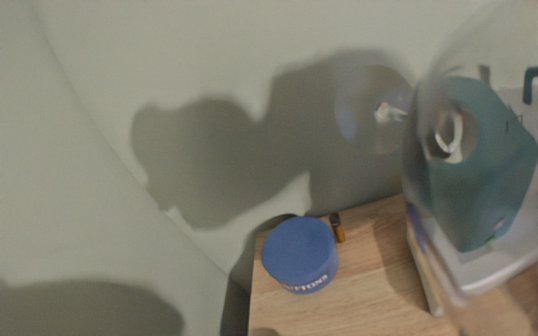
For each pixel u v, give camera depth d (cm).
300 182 49.7
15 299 15.5
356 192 51.2
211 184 50.5
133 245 43.6
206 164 47.3
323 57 33.9
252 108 39.7
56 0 22.5
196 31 31.2
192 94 38.0
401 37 30.5
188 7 28.7
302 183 49.9
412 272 35.5
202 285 61.3
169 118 40.8
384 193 51.3
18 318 14.6
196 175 49.1
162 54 33.2
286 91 37.7
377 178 48.6
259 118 40.9
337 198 52.4
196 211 56.1
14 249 18.4
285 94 38.1
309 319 37.1
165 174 49.1
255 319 40.7
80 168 35.3
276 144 44.1
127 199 45.8
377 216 47.5
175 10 28.8
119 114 39.8
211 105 39.3
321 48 33.0
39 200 25.2
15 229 19.5
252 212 55.7
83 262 30.7
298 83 36.8
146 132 42.5
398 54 32.4
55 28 26.3
